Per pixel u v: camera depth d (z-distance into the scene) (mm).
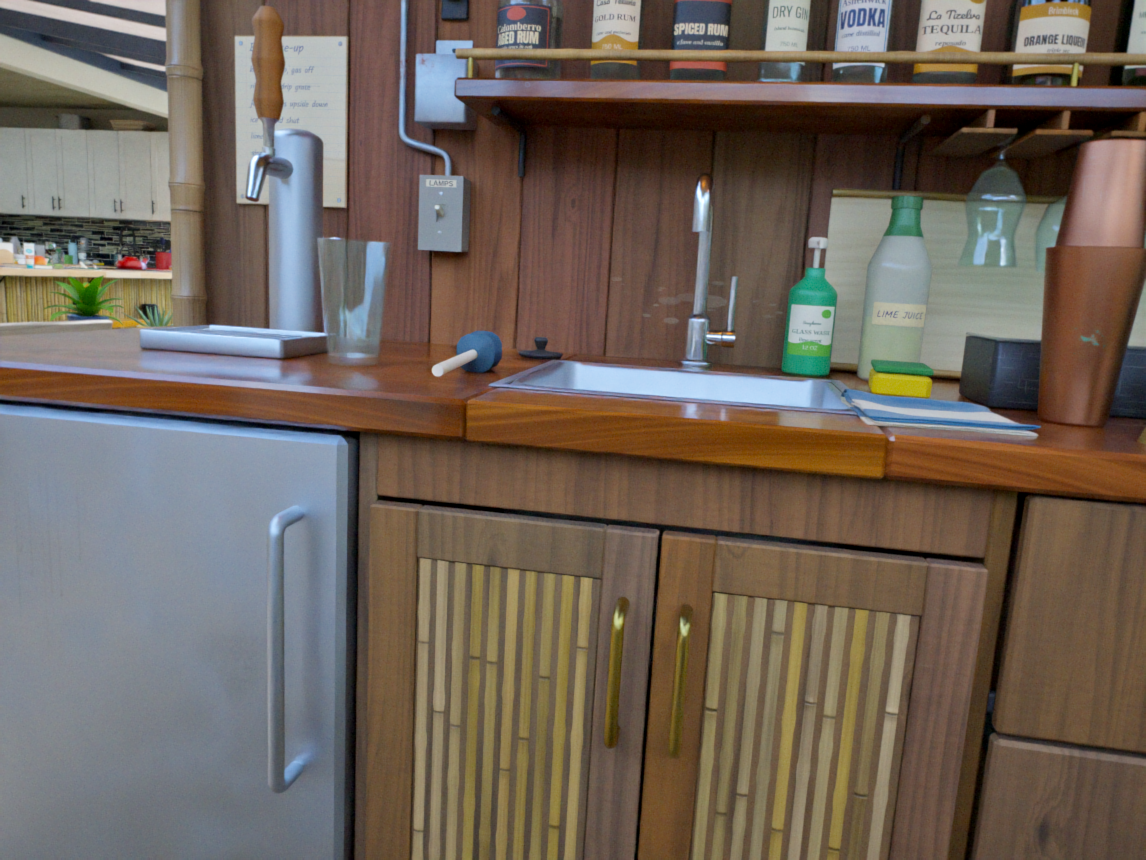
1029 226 1231
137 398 859
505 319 1401
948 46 1106
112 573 905
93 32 5108
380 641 860
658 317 1355
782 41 1127
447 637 849
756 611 785
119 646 918
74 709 942
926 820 785
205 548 879
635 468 806
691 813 828
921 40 1119
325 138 1402
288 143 1197
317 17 1380
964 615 749
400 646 857
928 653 760
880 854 801
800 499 782
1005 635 759
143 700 923
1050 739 754
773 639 787
